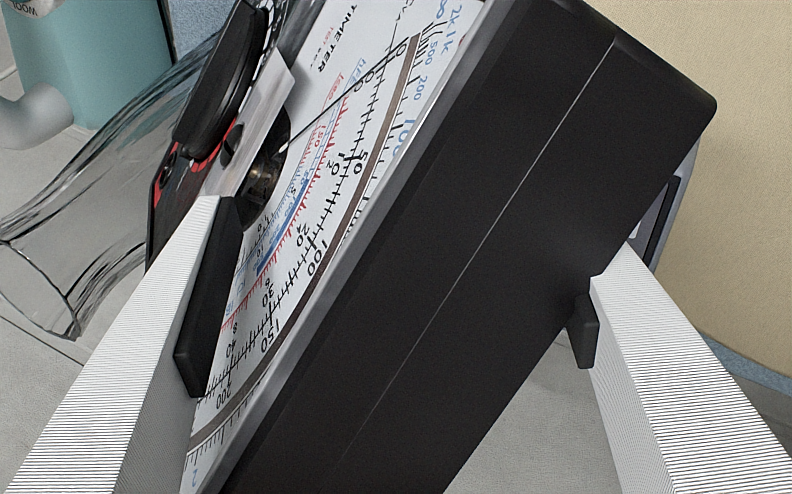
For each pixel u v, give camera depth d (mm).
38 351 529
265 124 117
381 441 83
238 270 116
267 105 121
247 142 123
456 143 68
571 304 83
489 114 67
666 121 75
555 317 83
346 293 74
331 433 80
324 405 78
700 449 60
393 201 72
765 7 283
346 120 99
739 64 304
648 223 320
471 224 73
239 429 80
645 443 65
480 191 71
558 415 527
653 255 330
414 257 72
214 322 91
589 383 550
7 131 421
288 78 116
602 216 78
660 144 76
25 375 512
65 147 701
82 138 717
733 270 376
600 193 76
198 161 172
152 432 72
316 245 92
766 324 386
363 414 80
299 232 99
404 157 70
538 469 494
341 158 95
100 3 421
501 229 74
